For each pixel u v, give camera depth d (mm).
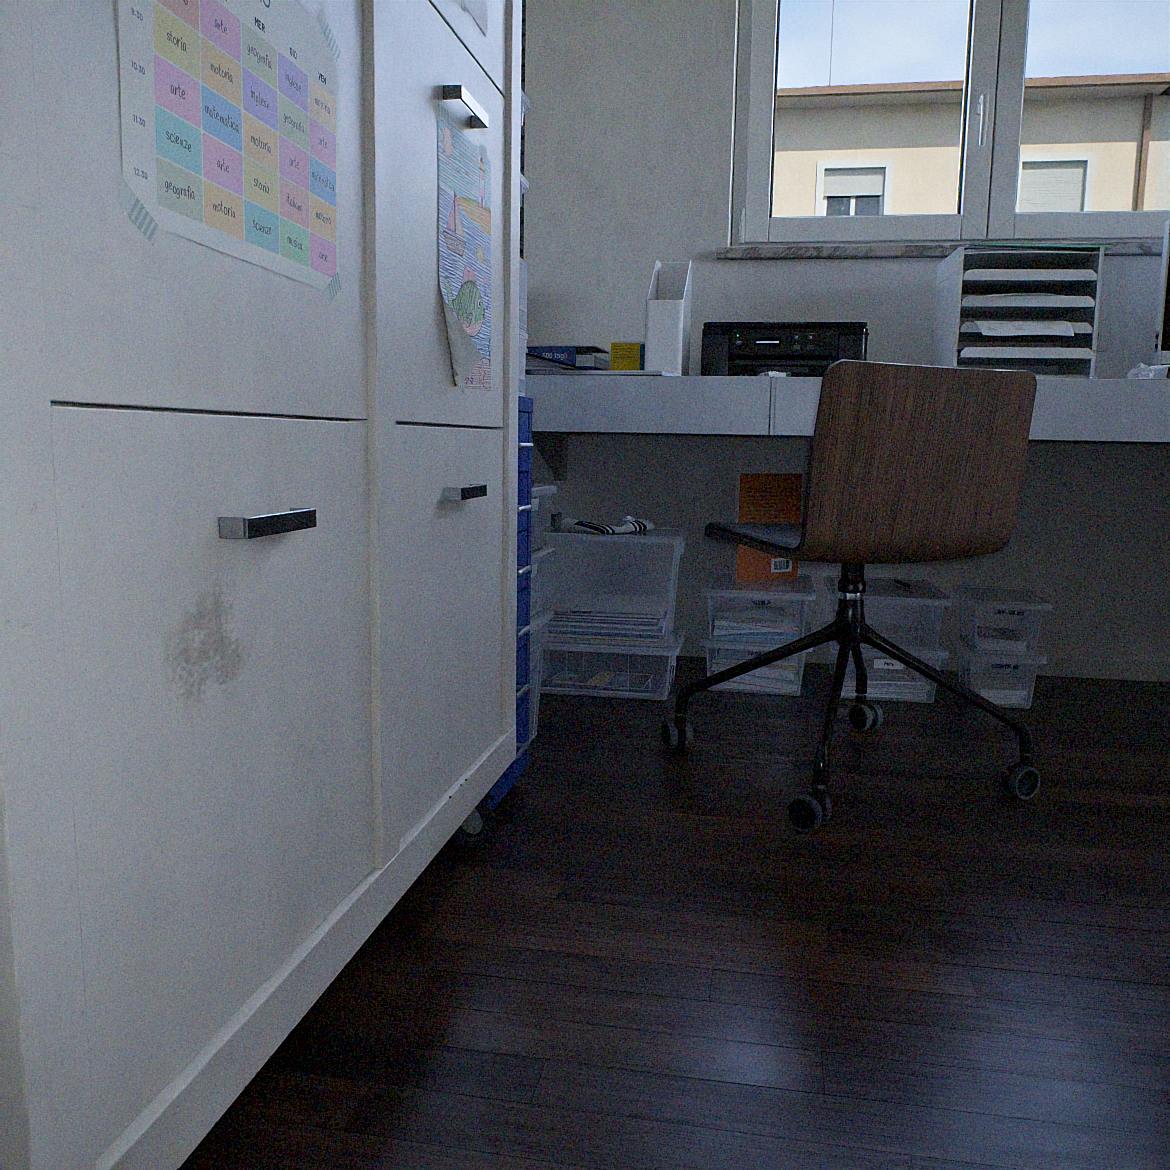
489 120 1288
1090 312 2337
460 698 1272
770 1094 956
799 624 2477
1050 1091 965
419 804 1134
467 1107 929
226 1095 719
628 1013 1088
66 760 539
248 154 710
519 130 1404
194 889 684
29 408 501
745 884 1414
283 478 785
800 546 1635
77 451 550
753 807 1715
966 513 1710
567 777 1851
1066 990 1148
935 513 1679
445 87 1107
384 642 987
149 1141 627
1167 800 1780
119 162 573
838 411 1569
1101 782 1872
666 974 1170
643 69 2731
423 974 1160
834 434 1579
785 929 1284
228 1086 721
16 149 484
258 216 727
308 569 835
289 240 775
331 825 901
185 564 657
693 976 1166
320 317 836
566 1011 1090
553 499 2938
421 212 1060
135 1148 613
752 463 2821
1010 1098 954
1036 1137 900
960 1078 984
